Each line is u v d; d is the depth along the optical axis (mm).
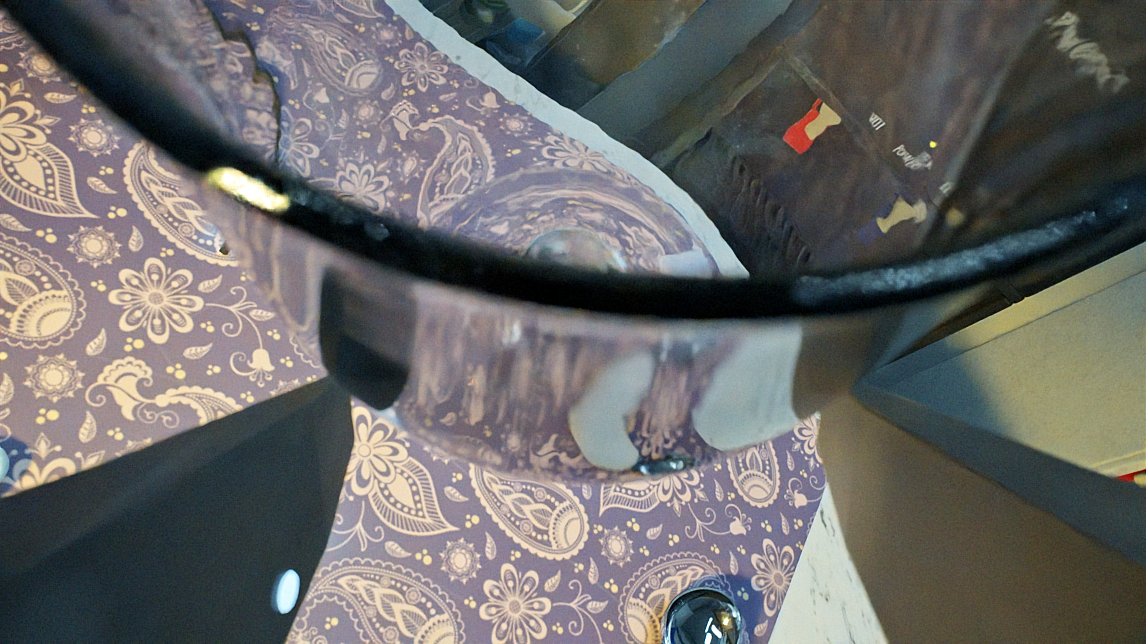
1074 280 1210
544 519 416
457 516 394
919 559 84
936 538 80
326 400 101
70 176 370
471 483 405
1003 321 1303
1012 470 73
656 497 456
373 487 380
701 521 465
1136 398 903
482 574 389
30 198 357
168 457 78
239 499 81
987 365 1175
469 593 382
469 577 385
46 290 345
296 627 340
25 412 324
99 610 63
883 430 89
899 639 88
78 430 330
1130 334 986
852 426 97
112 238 368
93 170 376
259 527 85
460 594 380
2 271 340
